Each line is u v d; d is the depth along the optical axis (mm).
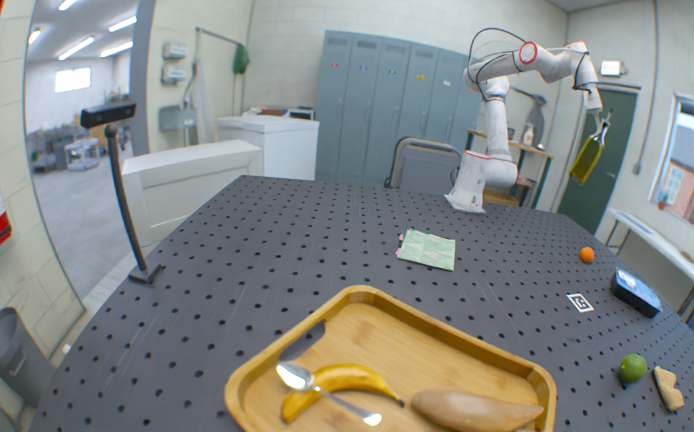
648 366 265
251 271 470
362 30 2433
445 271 570
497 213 982
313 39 2454
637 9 966
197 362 266
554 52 2454
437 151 1744
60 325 522
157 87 1241
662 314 413
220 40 1843
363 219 756
